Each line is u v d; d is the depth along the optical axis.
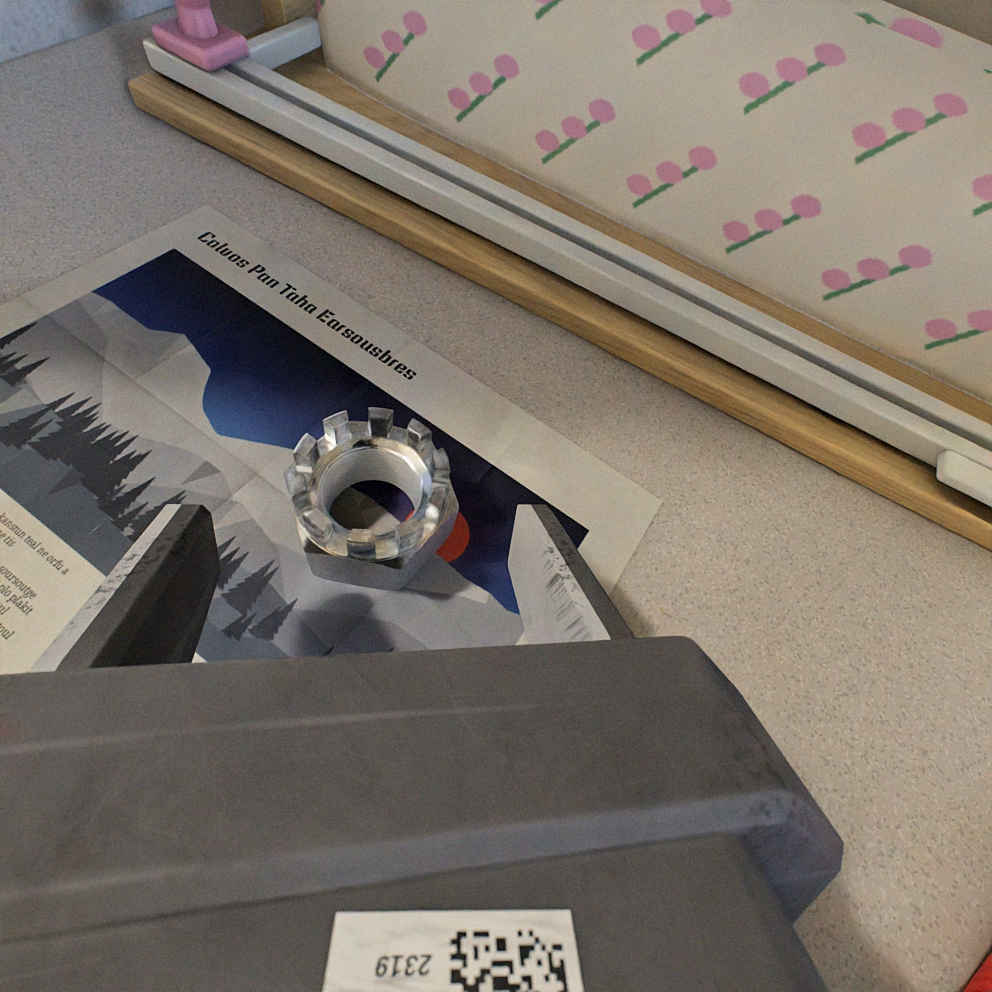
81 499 0.161
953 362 0.239
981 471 0.199
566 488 0.193
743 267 0.252
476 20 0.239
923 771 0.165
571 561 0.108
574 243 0.233
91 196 0.227
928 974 0.139
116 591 0.086
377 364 0.207
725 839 0.052
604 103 0.237
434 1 0.242
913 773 0.165
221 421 0.183
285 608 0.156
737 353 0.216
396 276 0.235
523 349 0.226
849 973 0.136
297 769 0.051
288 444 0.183
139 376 0.186
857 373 0.215
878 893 0.146
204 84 0.246
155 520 0.108
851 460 0.213
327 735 0.054
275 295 0.216
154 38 0.239
